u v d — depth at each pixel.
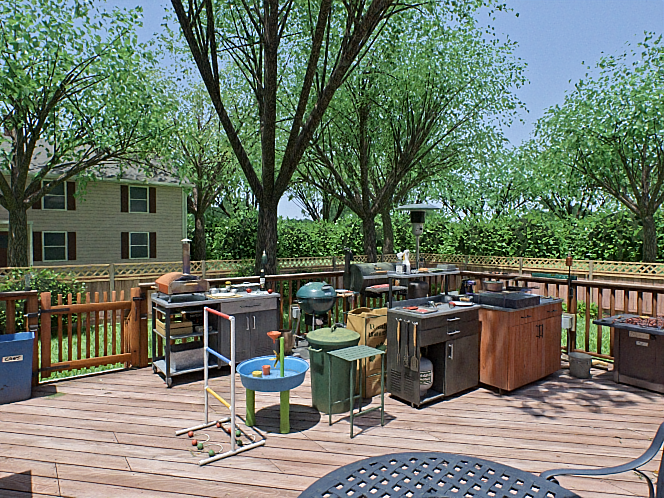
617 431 3.370
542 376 4.459
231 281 5.623
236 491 2.568
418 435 3.296
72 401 3.963
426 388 3.903
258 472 2.776
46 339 4.403
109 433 3.322
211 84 8.285
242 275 11.552
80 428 3.412
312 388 3.813
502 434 3.316
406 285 6.870
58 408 3.802
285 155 8.570
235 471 2.788
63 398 4.038
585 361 4.607
